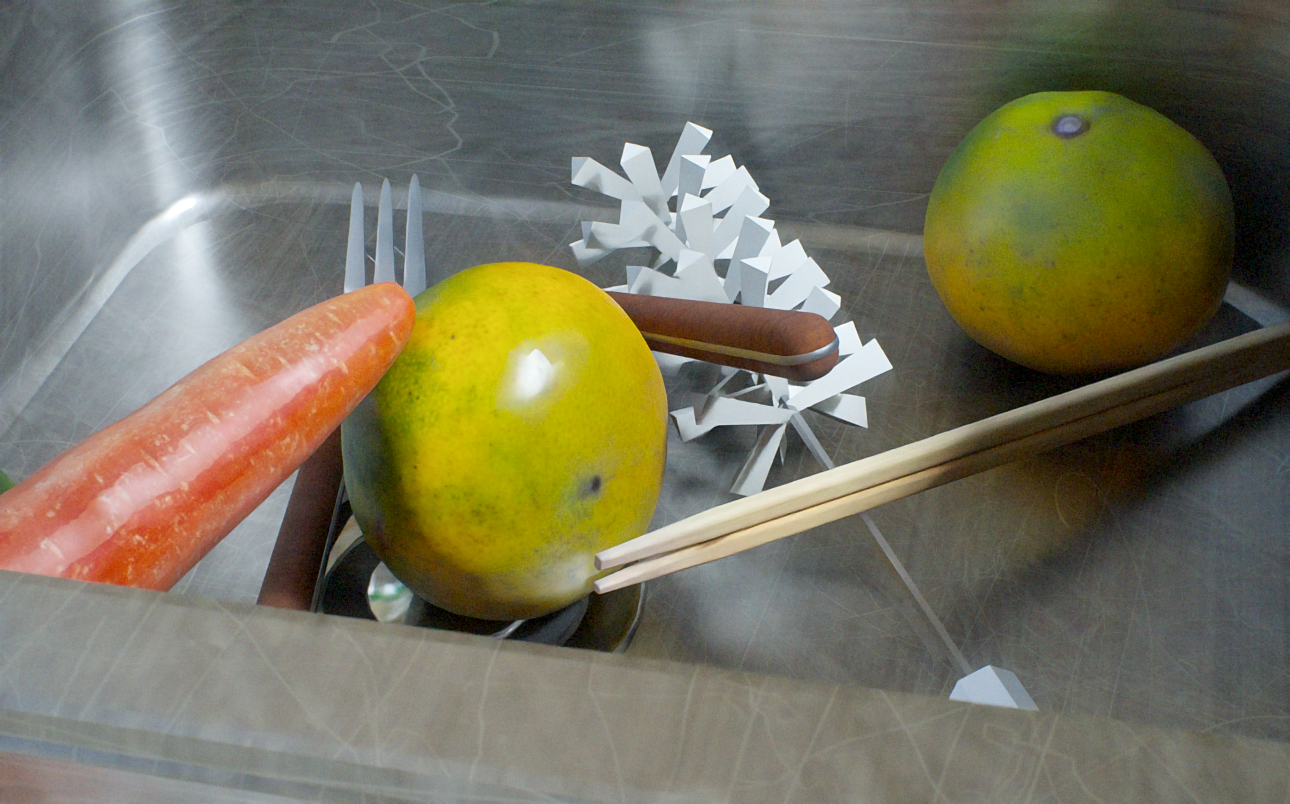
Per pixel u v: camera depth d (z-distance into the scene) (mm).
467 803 198
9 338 543
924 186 578
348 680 210
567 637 463
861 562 480
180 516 385
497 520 423
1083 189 495
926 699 205
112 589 222
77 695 209
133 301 579
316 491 481
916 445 451
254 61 602
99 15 573
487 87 592
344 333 411
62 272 568
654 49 573
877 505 450
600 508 441
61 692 210
